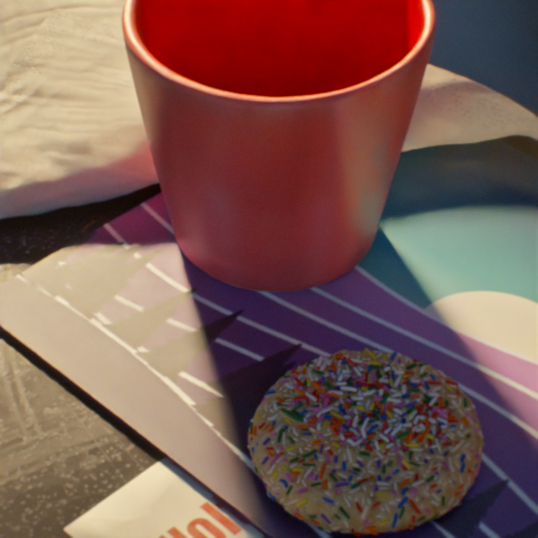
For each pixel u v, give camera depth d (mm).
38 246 593
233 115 500
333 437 499
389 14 565
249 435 507
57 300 565
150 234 594
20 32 663
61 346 547
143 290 570
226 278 568
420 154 636
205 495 499
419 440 495
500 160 634
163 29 562
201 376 536
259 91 605
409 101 529
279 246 547
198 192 537
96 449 514
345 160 521
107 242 590
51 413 526
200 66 587
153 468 508
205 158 520
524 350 549
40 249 591
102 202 614
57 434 519
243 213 535
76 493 499
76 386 534
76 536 486
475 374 539
